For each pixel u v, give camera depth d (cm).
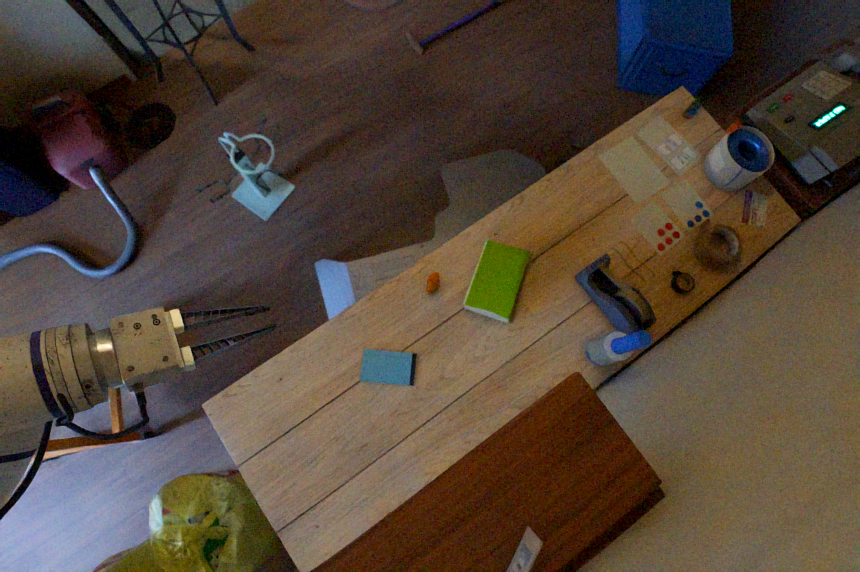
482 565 41.8
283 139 204.9
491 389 106.0
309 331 184.4
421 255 187.2
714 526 35.4
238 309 60.2
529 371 107.2
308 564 96.3
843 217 96.2
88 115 183.5
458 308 110.5
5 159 172.3
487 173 199.4
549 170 204.3
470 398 105.4
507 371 107.1
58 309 183.9
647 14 188.1
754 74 220.5
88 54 189.0
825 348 49.2
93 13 184.4
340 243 193.7
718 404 56.4
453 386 105.9
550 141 207.8
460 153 205.4
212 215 195.4
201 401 176.8
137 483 168.7
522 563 39.3
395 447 102.4
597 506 43.2
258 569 162.9
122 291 186.5
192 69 213.0
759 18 228.9
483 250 110.1
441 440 103.0
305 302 187.2
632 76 207.3
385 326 109.0
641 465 44.2
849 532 27.9
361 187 200.2
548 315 110.6
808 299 66.4
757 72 220.8
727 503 37.0
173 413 175.4
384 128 207.5
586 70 217.5
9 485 53.4
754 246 116.3
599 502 43.3
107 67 197.7
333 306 184.7
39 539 163.7
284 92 210.7
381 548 41.9
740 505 35.5
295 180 200.2
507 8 225.4
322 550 97.0
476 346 108.3
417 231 195.9
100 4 221.1
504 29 222.1
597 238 115.7
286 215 196.2
